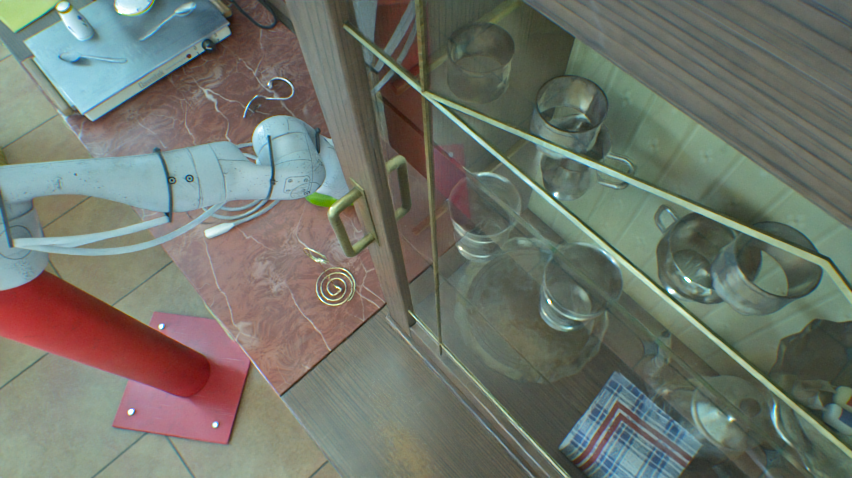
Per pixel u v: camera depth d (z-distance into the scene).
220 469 1.631
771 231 0.302
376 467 0.790
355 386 0.840
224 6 1.140
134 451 1.660
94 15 1.131
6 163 2.088
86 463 1.649
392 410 0.823
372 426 0.814
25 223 0.509
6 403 1.732
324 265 0.927
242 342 0.875
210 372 1.742
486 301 0.836
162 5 1.138
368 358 0.858
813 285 0.282
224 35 1.130
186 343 1.784
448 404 0.825
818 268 0.286
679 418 0.629
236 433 1.674
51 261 1.941
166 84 1.107
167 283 1.891
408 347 0.863
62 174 0.517
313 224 0.961
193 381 1.649
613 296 0.491
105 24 1.120
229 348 1.773
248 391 1.726
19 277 0.508
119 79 1.056
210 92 1.094
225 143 0.622
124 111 1.080
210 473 1.627
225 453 1.650
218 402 1.701
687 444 0.627
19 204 0.503
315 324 0.884
